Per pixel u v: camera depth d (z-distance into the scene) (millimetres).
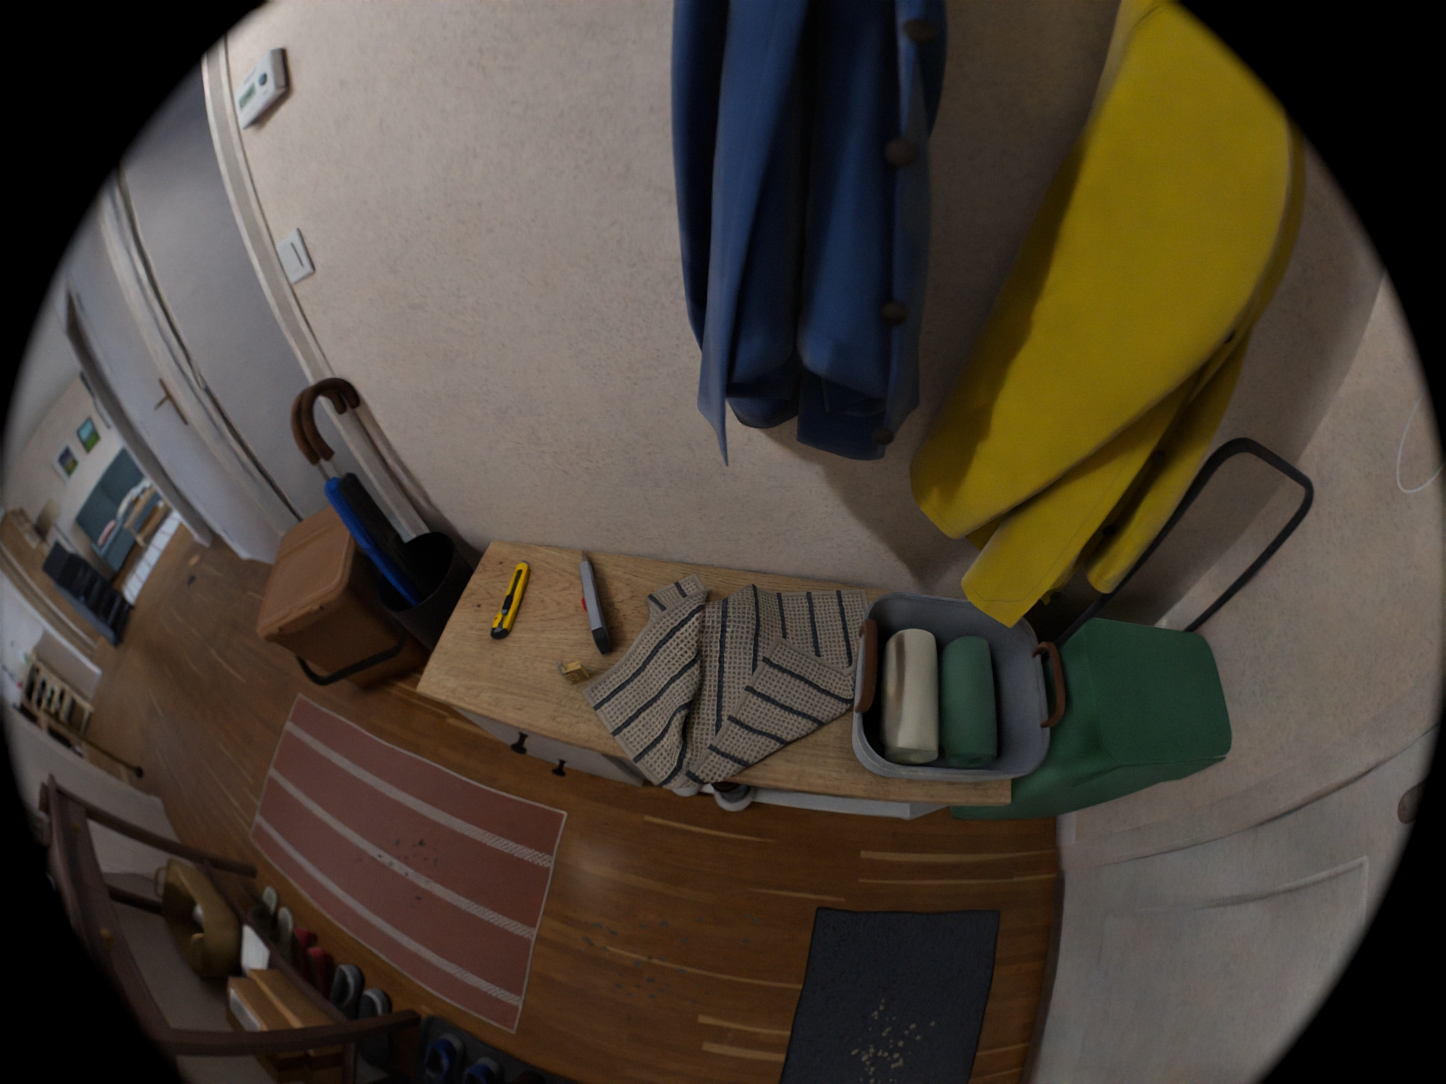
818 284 238
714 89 160
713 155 213
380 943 675
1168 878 387
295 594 788
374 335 467
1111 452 273
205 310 517
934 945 694
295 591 792
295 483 1094
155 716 962
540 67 197
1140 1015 263
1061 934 607
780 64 122
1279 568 300
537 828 905
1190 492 297
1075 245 190
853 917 762
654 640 636
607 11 151
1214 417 202
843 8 93
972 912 724
